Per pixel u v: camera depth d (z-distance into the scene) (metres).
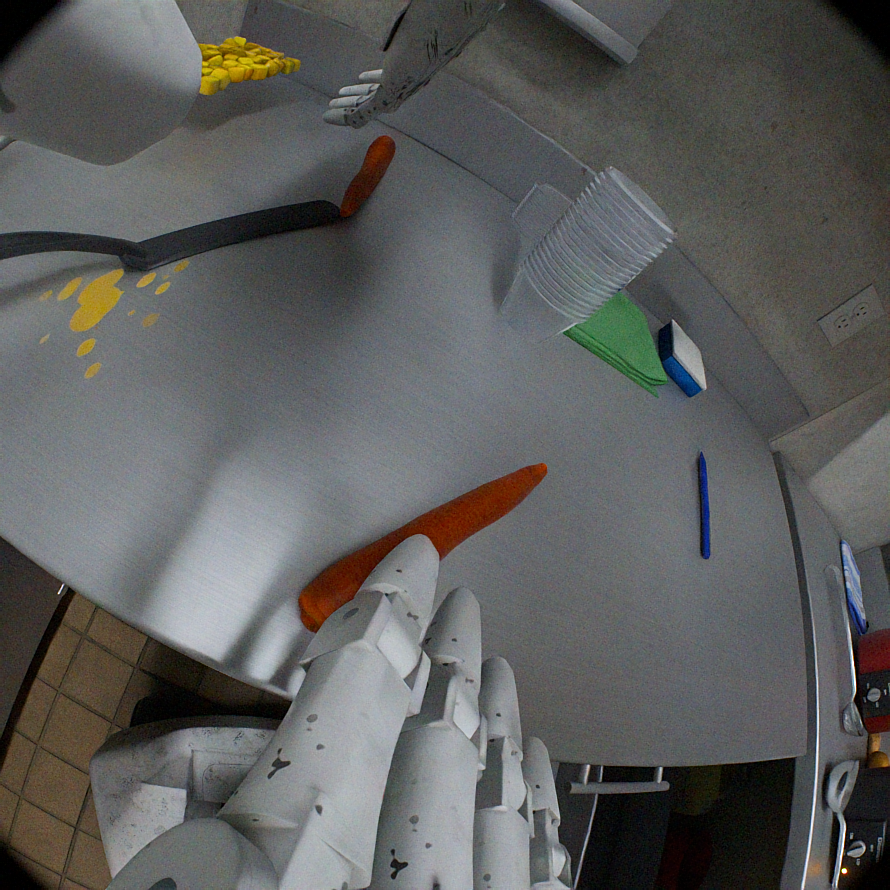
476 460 0.241
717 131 0.323
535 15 0.281
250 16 0.295
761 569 0.400
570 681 0.205
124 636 0.692
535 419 0.285
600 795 0.824
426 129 0.412
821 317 0.443
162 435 0.156
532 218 0.409
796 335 0.486
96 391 0.145
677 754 0.218
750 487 0.477
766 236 0.397
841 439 0.594
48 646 0.578
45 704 0.517
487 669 0.090
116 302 0.164
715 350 0.546
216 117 0.270
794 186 0.329
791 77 0.230
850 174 0.277
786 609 0.407
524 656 0.199
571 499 0.269
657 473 0.344
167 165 0.219
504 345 0.306
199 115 0.261
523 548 0.230
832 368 0.497
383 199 0.322
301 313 0.224
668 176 0.393
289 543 0.168
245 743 0.508
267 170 0.267
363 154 0.348
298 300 0.227
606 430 0.327
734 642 0.308
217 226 0.213
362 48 0.332
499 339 0.306
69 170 0.172
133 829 0.317
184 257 0.196
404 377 0.241
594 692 0.210
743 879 0.574
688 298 0.497
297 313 0.222
